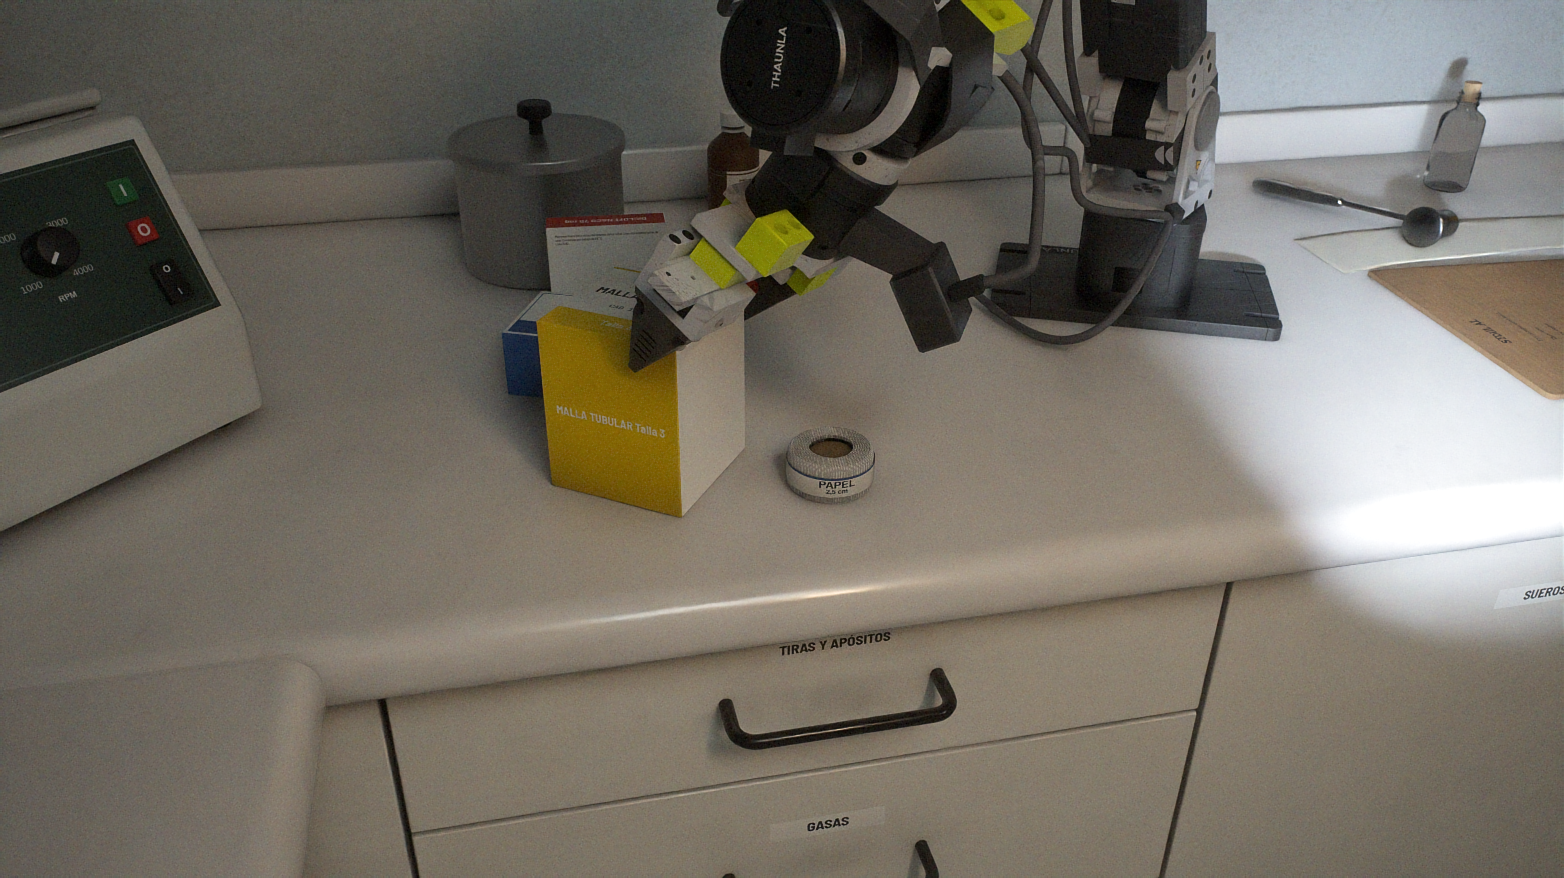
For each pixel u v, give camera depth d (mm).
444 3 1048
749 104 521
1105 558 683
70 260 667
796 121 509
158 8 1003
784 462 752
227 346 752
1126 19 814
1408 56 1275
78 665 587
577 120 1018
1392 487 734
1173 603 761
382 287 975
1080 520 701
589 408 688
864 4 506
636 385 668
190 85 1036
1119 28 822
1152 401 824
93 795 516
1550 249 1071
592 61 1098
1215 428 794
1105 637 763
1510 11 1276
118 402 701
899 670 738
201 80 1036
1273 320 913
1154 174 883
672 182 1147
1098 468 750
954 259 1037
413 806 706
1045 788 818
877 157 592
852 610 656
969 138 1191
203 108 1047
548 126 995
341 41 1045
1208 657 791
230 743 543
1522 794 941
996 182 1211
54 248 662
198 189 1058
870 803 788
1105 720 799
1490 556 804
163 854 490
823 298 965
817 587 652
